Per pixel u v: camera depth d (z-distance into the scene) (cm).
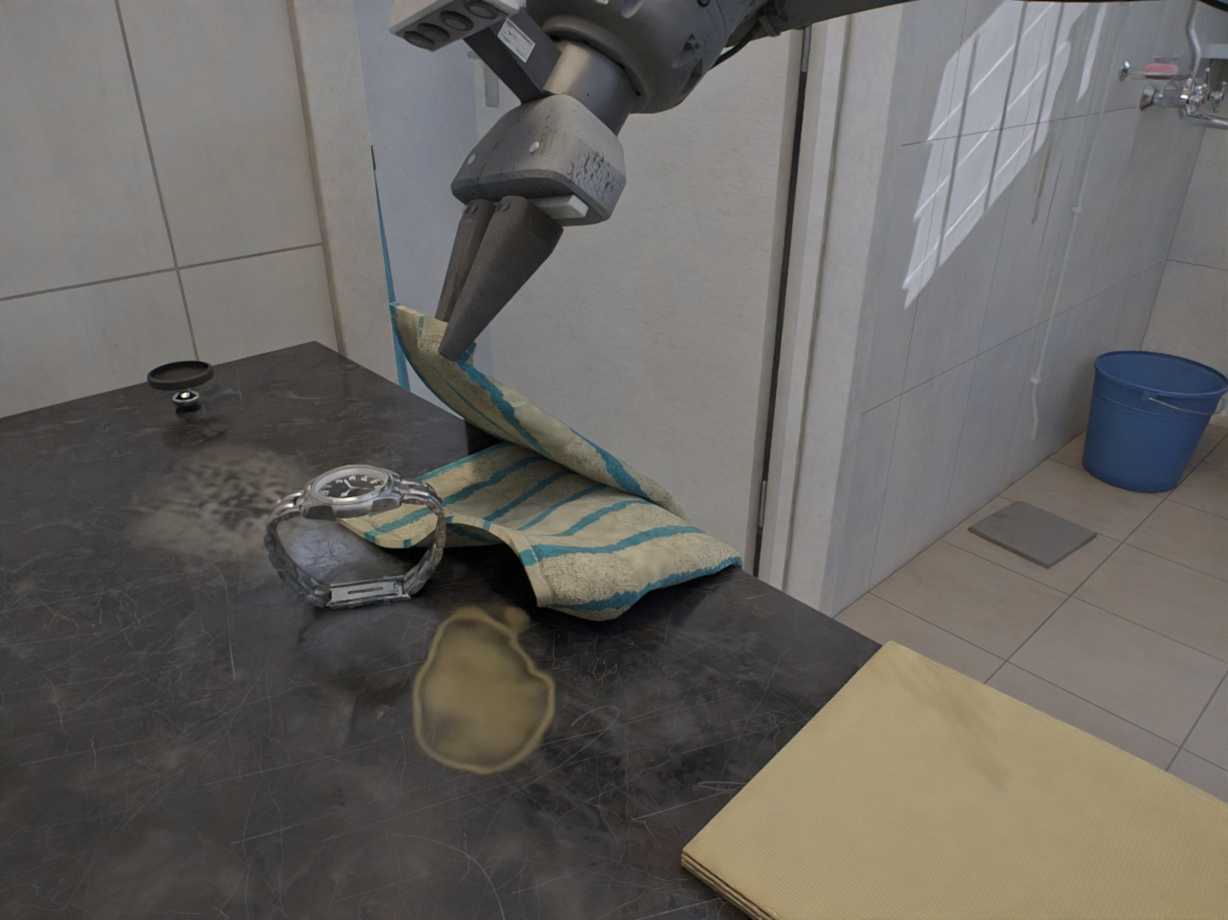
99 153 60.2
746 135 137.9
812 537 159.9
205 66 62.9
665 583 41.0
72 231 60.7
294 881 28.6
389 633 40.2
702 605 42.2
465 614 41.4
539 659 38.6
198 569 44.6
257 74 65.6
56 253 60.5
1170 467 215.3
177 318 67.6
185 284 67.2
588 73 40.5
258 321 72.2
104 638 39.7
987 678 157.9
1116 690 155.2
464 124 204.1
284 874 28.9
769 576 171.4
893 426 162.9
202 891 28.3
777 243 142.0
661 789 32.2
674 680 37.5
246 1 63.3
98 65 58.4
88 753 33.5
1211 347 250.8
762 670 38.1
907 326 153.1
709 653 39.1
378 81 186.2
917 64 127.1
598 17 39.6
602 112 41.0
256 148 67.4
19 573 44.2
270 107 67.0
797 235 141.5
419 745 34.0
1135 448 214.7
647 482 48.5
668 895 28.3
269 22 64.9
